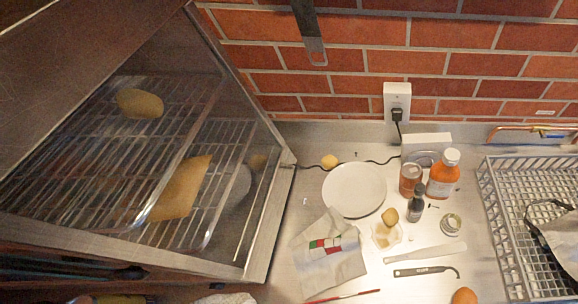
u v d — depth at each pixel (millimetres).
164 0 296
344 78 570
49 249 199
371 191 673
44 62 194
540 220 660
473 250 605
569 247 547
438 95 624
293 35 476
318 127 704
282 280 544
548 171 751
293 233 603
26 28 184
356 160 736
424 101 641
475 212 662
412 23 462
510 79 585
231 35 473
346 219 631
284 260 567
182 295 517
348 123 692
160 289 521
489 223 643
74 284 436
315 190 672
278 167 593
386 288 547
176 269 313
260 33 471
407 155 669
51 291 508
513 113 691
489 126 720
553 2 436
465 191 697
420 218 624
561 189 719
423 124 704
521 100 647
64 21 205
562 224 635
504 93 624
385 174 714
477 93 621
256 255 496
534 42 503
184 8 330
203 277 450
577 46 513
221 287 478
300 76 561
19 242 181
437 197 658
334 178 684
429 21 460
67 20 207
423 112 678
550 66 555
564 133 760
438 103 649
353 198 658
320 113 670
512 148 796
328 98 623
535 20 463
